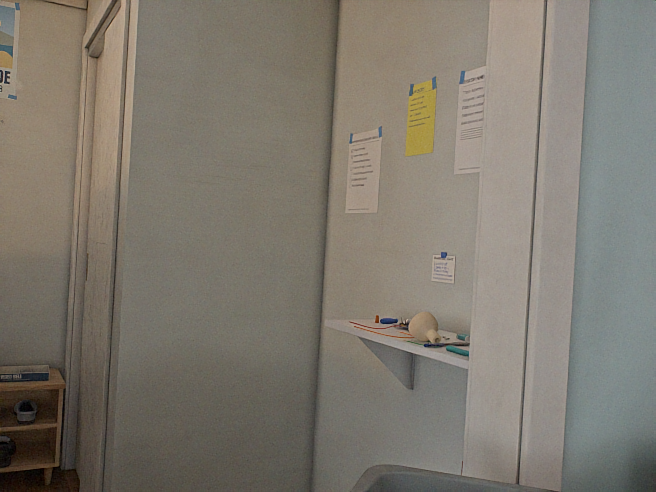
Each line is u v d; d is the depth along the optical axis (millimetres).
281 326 2367
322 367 2413
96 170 2982
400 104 2040
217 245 2242
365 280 2174
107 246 2278
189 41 2174
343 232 2323
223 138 2240
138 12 2092
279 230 2352
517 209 1072
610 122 1128
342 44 2399
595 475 1137
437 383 1809
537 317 1034
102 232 2524
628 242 1160
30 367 3062
